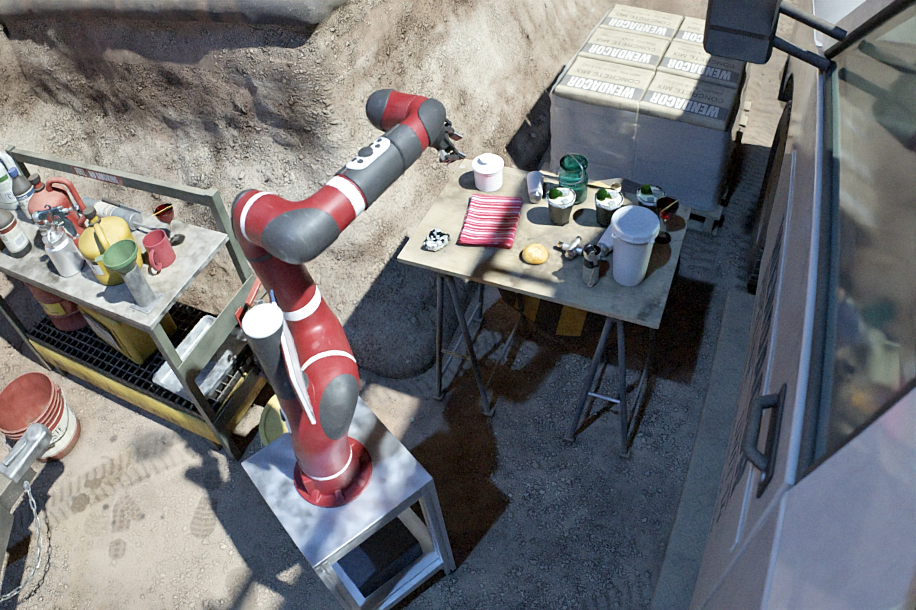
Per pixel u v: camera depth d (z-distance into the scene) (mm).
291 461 1758
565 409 2599
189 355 2123
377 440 1787
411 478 1705
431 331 2788
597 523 2280
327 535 1612
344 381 1473
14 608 2131
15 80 3008
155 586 2199
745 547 1072
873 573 593
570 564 2189
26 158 2398
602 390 2643
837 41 1608
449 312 2878
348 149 2572
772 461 1014
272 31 2301
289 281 1434
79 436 2643
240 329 2561
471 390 2689
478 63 3282
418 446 2536
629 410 2573
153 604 2153
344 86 2441
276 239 1209
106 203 2260
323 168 2615
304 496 1676
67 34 2726
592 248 1842
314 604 2147
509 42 3571
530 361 2763
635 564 2168
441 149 1659
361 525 1626
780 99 3026
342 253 2706
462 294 2955
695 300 2913
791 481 895
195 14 2359
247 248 1342
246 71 2450
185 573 2232
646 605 2070
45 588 2189
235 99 2555
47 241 1987
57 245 2002
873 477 678
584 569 2173
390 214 2726
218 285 2970
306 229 1207
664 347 2758
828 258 1150
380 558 1995
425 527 2172
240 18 2297
